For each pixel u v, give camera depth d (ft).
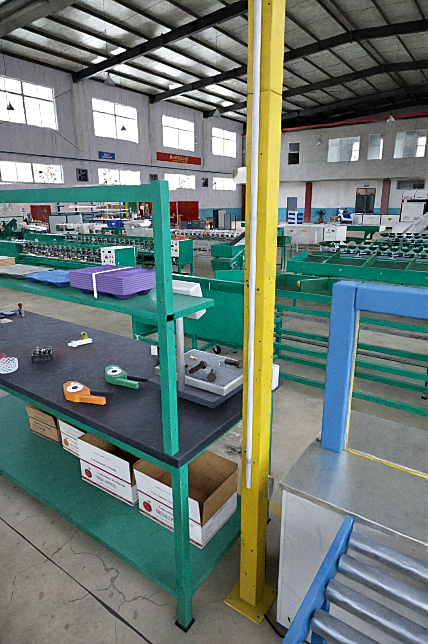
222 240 36.974
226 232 37.019
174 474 4.750
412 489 4.300
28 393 6.125
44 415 8.539
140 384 6.299
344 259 21.655
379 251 21.835
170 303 4.067
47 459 8.095
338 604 3.215
